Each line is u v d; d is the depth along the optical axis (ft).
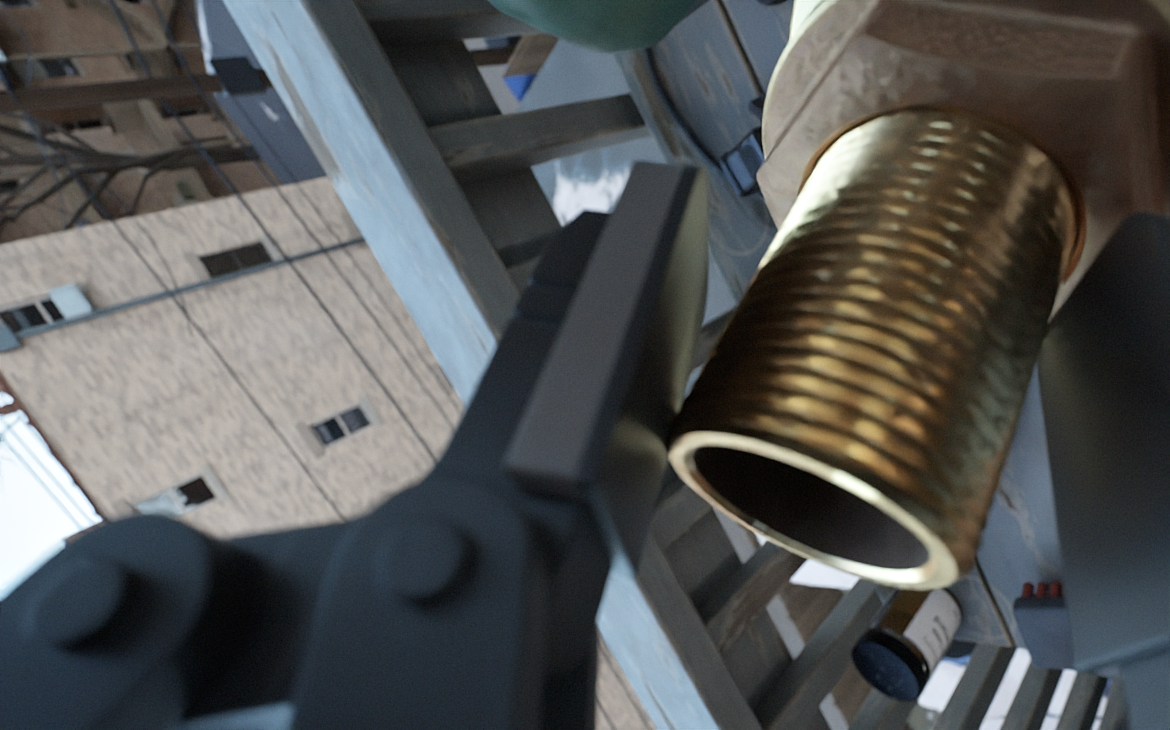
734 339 0.195
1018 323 0.184
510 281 1.494
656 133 1.789
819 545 0.237
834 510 0.243
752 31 1.439
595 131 1.859
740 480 0.241
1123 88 0.179
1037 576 1.614
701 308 0.233
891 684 1.727
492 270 1.469
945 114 0.206
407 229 1.492
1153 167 0.217
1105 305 0.185
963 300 0.175
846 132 0.237
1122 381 0.169
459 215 1.442
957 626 1.831
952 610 1.806
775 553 2.022
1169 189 0.222
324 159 1.645
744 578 1.959
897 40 0.198
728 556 2.045
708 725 1.686
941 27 0.199
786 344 0.173
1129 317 0.170
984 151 0.196
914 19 0.202
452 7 1.635
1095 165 0.195
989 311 0.182
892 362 0.166
